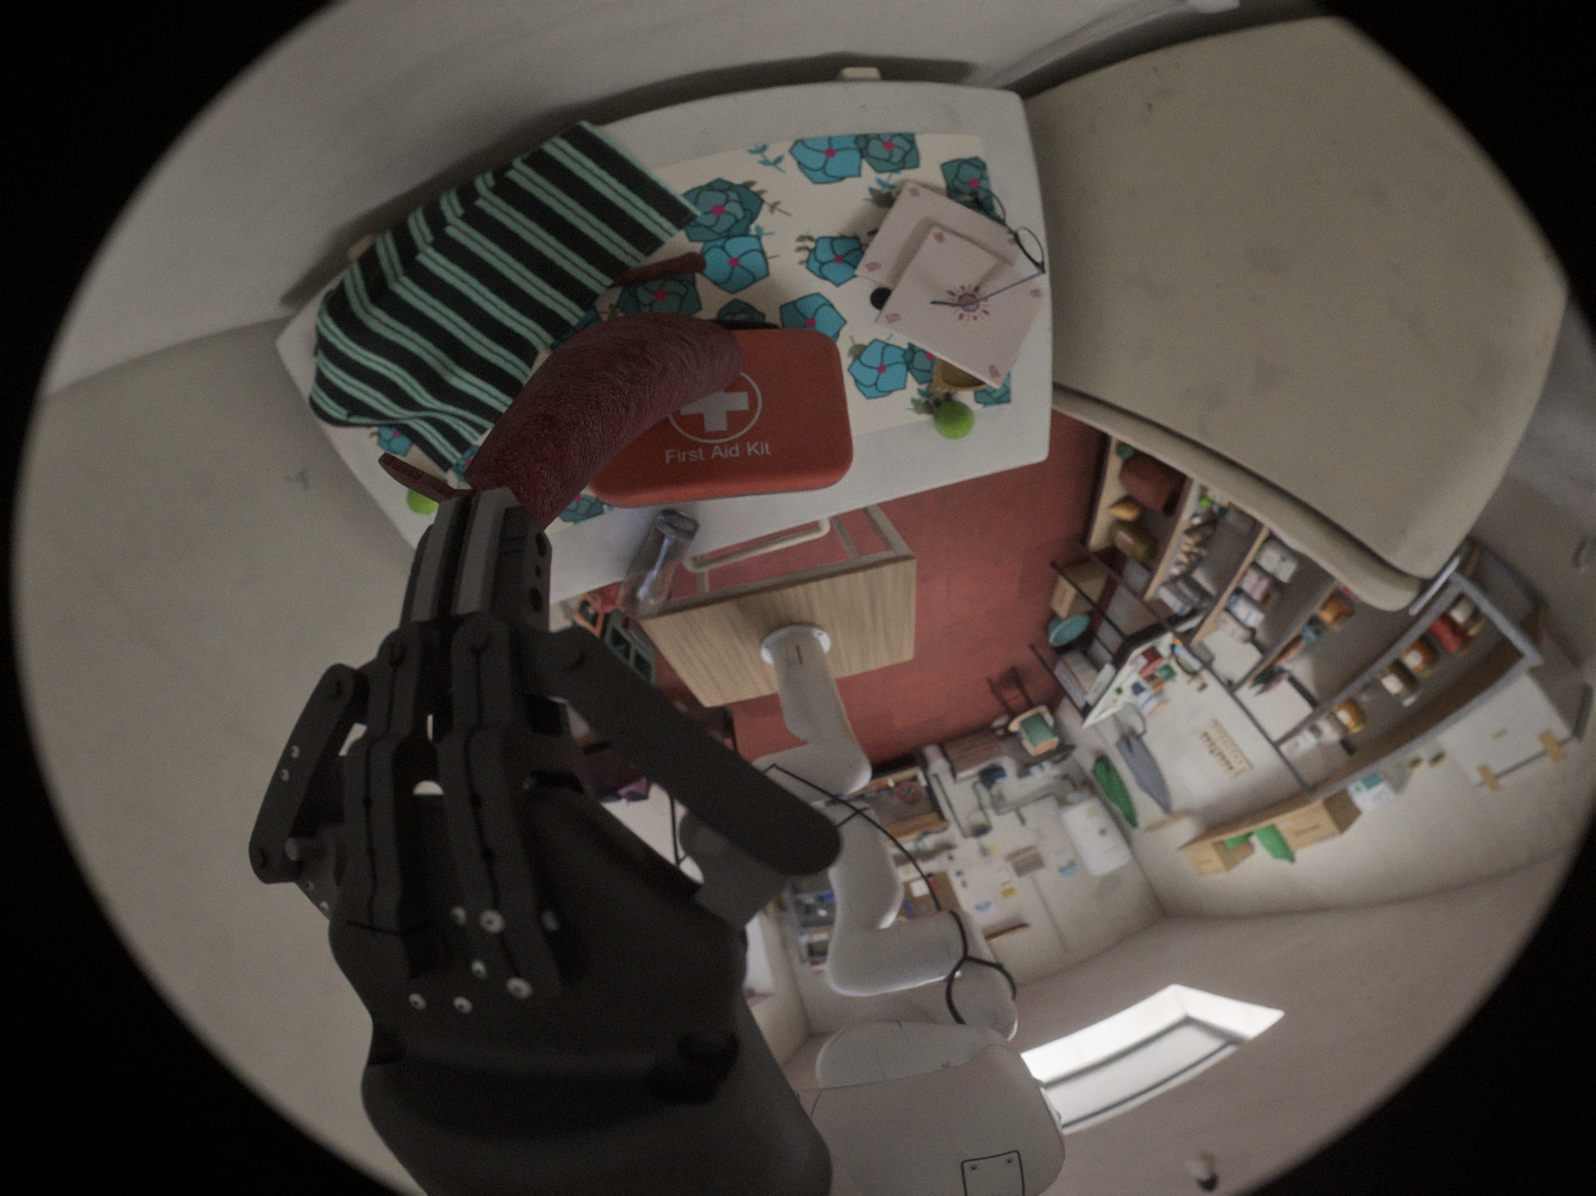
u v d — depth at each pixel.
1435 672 0.441
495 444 0.091
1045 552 2.082
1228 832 1.293
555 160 0.197
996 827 3.219
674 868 0.057
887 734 3.228
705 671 0.745
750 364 0.346
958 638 2.445
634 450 0.333
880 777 3.472
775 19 0.113
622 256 0.298
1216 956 0.966
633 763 0.052
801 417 0.360
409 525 0.420
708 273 0.338
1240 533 1.211
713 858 0.052
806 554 1.726
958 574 2.034
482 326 0.294
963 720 3.433
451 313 0.270
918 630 2.284
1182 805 1.948
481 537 0.068
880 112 0.228
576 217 0.254
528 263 0.271
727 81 0.218
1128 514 1.764
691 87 0.214
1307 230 0.113
